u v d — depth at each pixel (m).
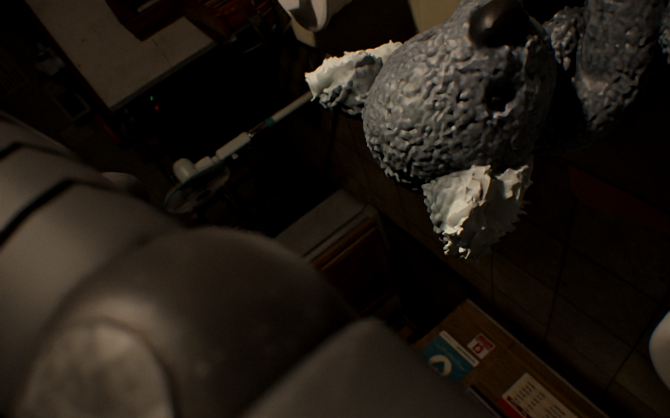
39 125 4.138
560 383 2.249
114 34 1.937
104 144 4.626
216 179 2.110
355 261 3.540
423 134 0.196
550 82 0.193
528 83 0.185
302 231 3.696
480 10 0.179
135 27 1.900
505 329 2.571
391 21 0.452
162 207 5.459
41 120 4.126
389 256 3.902
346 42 0.564
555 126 0.235
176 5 1.909
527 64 0.180
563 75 0.227
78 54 1.893
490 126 0.190
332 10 0.377
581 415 2.111
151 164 5.070
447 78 0.184
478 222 0.197
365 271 3.702
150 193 5.254
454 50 0.184
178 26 2.084
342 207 3.733
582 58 0.221
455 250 0.207
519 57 0.179
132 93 2.127
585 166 0.351
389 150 0.208
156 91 4.075
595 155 0.335
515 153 0.204
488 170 0.196
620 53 0.205
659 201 0.307
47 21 1.751
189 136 4.470
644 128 0.281
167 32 2.070
